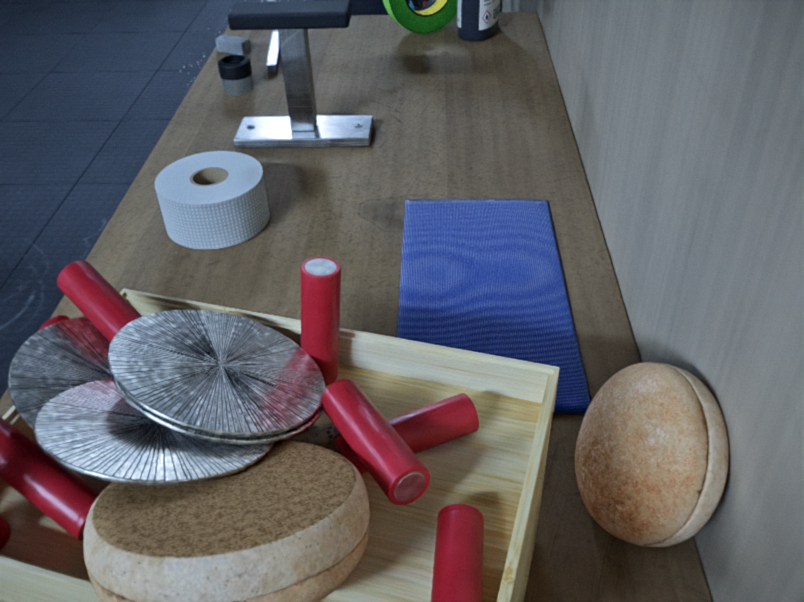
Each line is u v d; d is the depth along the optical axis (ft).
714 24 1.458
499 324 2.094
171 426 1.049
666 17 1.766
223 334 1.279
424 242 2.406
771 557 1.211
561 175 2.723
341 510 0.920
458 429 1.216
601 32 2.472
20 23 13.185
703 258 1.521
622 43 2.189
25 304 7.063
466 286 2.227
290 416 1.135
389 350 1.339
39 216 8.254
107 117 10.130
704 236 1.515
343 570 0.916
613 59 2.303
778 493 1.186
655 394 1.432
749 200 1.295
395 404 1.317
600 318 2.112
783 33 1.166
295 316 2.164
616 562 1.531
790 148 1.143
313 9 2.680
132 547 0.849
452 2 3.824
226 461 1.029
